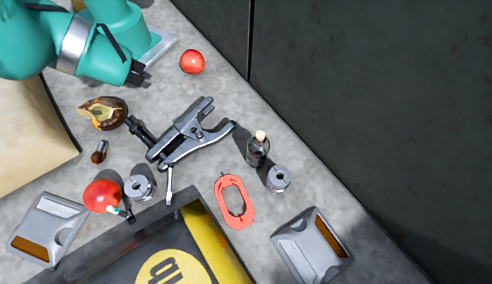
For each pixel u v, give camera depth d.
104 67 0.296
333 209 0.397
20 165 0.367
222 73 0.542
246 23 0.409
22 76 0.234
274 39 0.366
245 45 0.452
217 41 0.552
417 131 0.243
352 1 0.229
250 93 0.515
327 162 0.425
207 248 0.298
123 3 0.468
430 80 0.207
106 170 0.419
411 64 0.214
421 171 0.265
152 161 0.411
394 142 0.276
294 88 0.391
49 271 0.339
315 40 0.296
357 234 0.378
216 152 0.443
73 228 0.360
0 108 0.370
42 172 0.393
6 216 0.374
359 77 0.270
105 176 0.413
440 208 0.269
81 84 0.515
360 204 0.406
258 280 0.342
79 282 0.275
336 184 0.419
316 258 0.341
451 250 0.286
